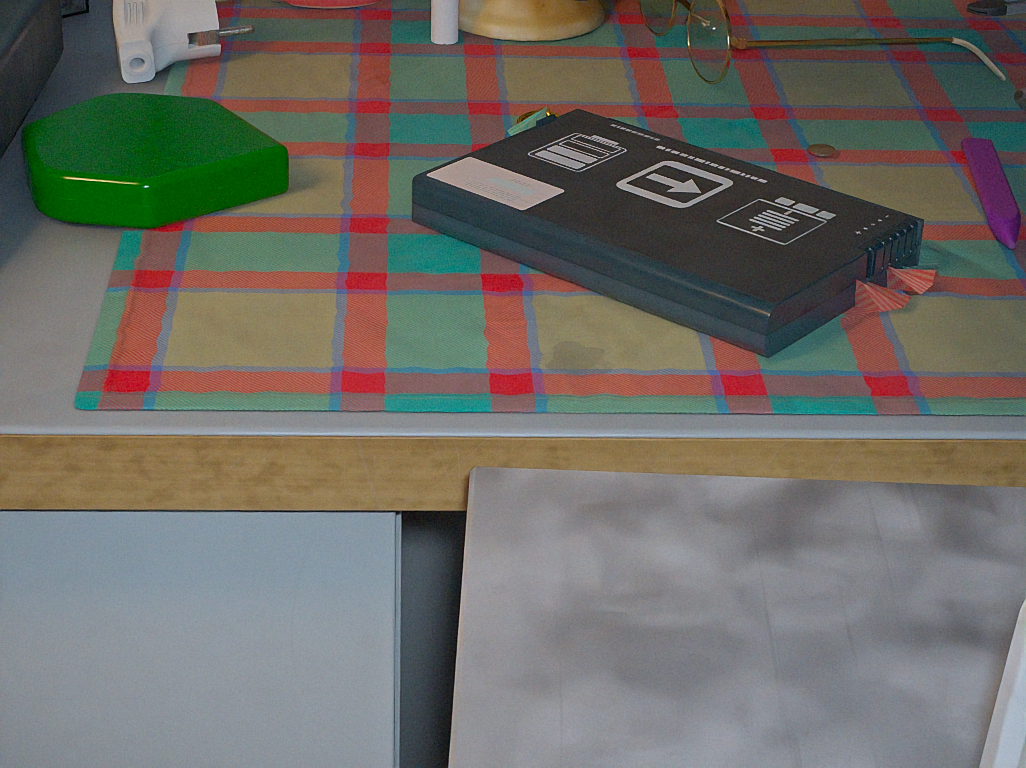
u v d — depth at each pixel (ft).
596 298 2.494
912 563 1.850
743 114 3.057
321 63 3.192
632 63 3.238
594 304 2.480
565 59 3.244
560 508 1.913
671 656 1.714
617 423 2.233
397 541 2.425
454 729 1.623
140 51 3.056
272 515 2.323
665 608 1.775
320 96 3.066
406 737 4.574
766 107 3.086
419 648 4.462
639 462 2.232
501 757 1.591
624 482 1.957
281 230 2.639
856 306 2.488
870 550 1.867
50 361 2.315
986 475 2.260
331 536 2.340
